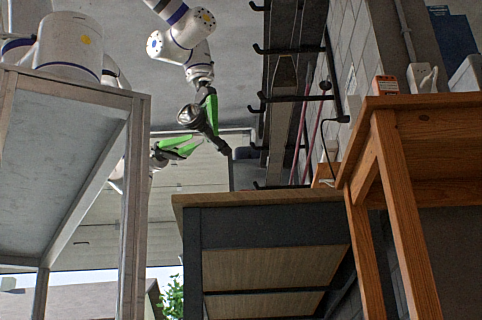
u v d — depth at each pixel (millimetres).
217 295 1987
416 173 1332
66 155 1352
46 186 1500
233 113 5146
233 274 1808
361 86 1853
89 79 1254
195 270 1484
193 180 6105
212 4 3878
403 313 1521
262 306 2234
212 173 5975
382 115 1058
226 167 5863
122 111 1125
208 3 3868
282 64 2097
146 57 4360
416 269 905
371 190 1350
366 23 1751
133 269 974
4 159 1355
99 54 1324
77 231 6488
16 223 1722
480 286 1276
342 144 2202
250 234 1543
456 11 3352
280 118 2374
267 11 2511
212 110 1854
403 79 1578
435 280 1284
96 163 1382
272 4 2120
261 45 4298
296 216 1570
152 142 5319
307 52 2350
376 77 1115
